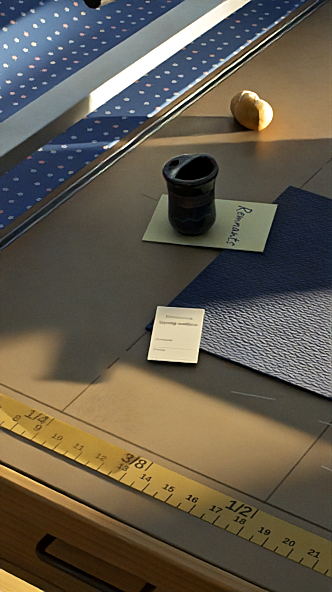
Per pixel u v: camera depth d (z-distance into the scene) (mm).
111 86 1788
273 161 1772
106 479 1317
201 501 1294
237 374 1440
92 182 1730
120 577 1395
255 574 1223
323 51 2016
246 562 1234
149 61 1848
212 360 1458
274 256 1599
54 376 1436
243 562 1234
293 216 1664
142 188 1720
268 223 1647
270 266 1583
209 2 1968
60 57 1993
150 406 1400
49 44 2018
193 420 1384
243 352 1461
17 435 1365
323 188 1722
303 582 1215
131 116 1860
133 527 1271
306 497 1299
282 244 1618
